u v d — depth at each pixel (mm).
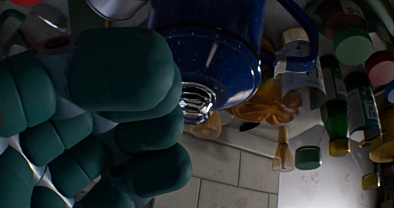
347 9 268
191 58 183
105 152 86
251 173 652
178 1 196
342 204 744
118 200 91
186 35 177
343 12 276
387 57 270
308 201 687
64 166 77
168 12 195
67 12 401
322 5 310
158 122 86
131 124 86
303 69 212
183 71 188
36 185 68
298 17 256
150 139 88
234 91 205
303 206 672
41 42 51
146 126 86
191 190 567
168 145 93
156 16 204
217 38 176
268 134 686
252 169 658
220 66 186
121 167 98
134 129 86
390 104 516
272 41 407
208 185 590
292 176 702
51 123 62
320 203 704
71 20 375
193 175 586
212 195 582
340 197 753
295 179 702
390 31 318
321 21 347
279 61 207
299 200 676
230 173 627
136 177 94
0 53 488
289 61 208
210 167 613
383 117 487
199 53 181
